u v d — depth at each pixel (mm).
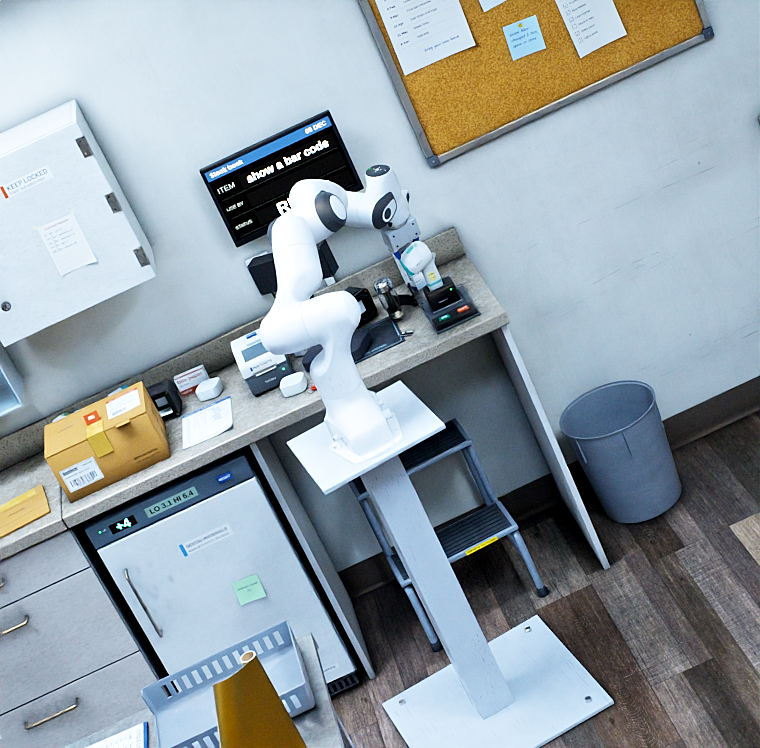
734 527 5072
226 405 4926
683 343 5435
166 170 4934
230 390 5008
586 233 5236
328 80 4919
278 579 4934
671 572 5007
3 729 4965
